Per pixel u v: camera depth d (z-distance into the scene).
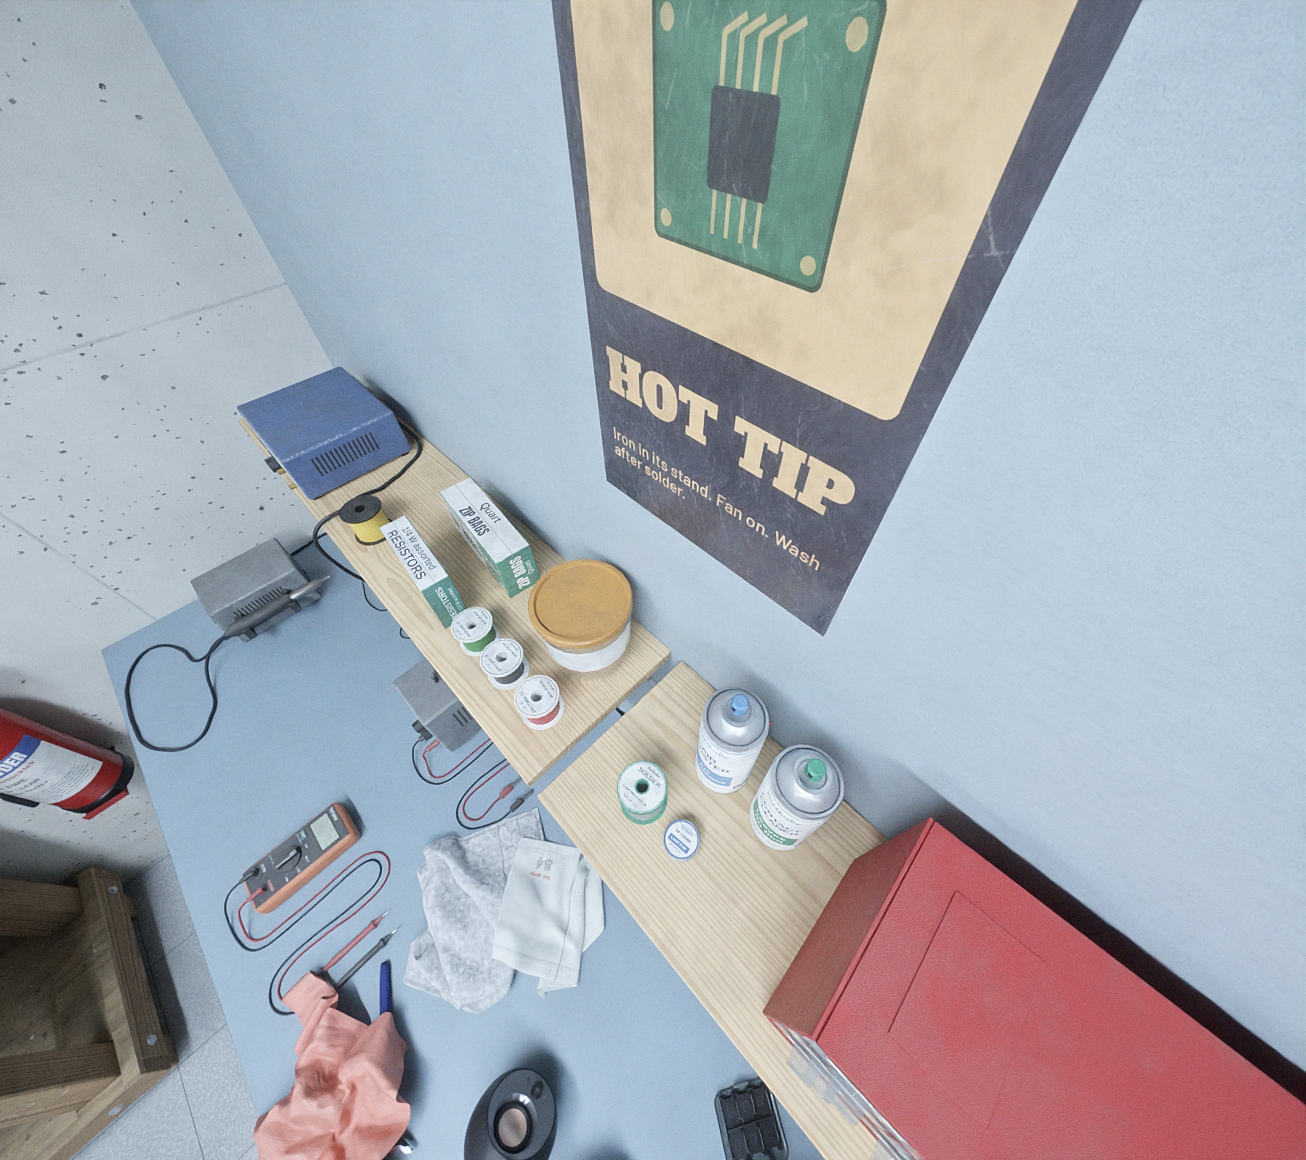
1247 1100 0.289
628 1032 0.796
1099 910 0.376
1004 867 0.431
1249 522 0.192
